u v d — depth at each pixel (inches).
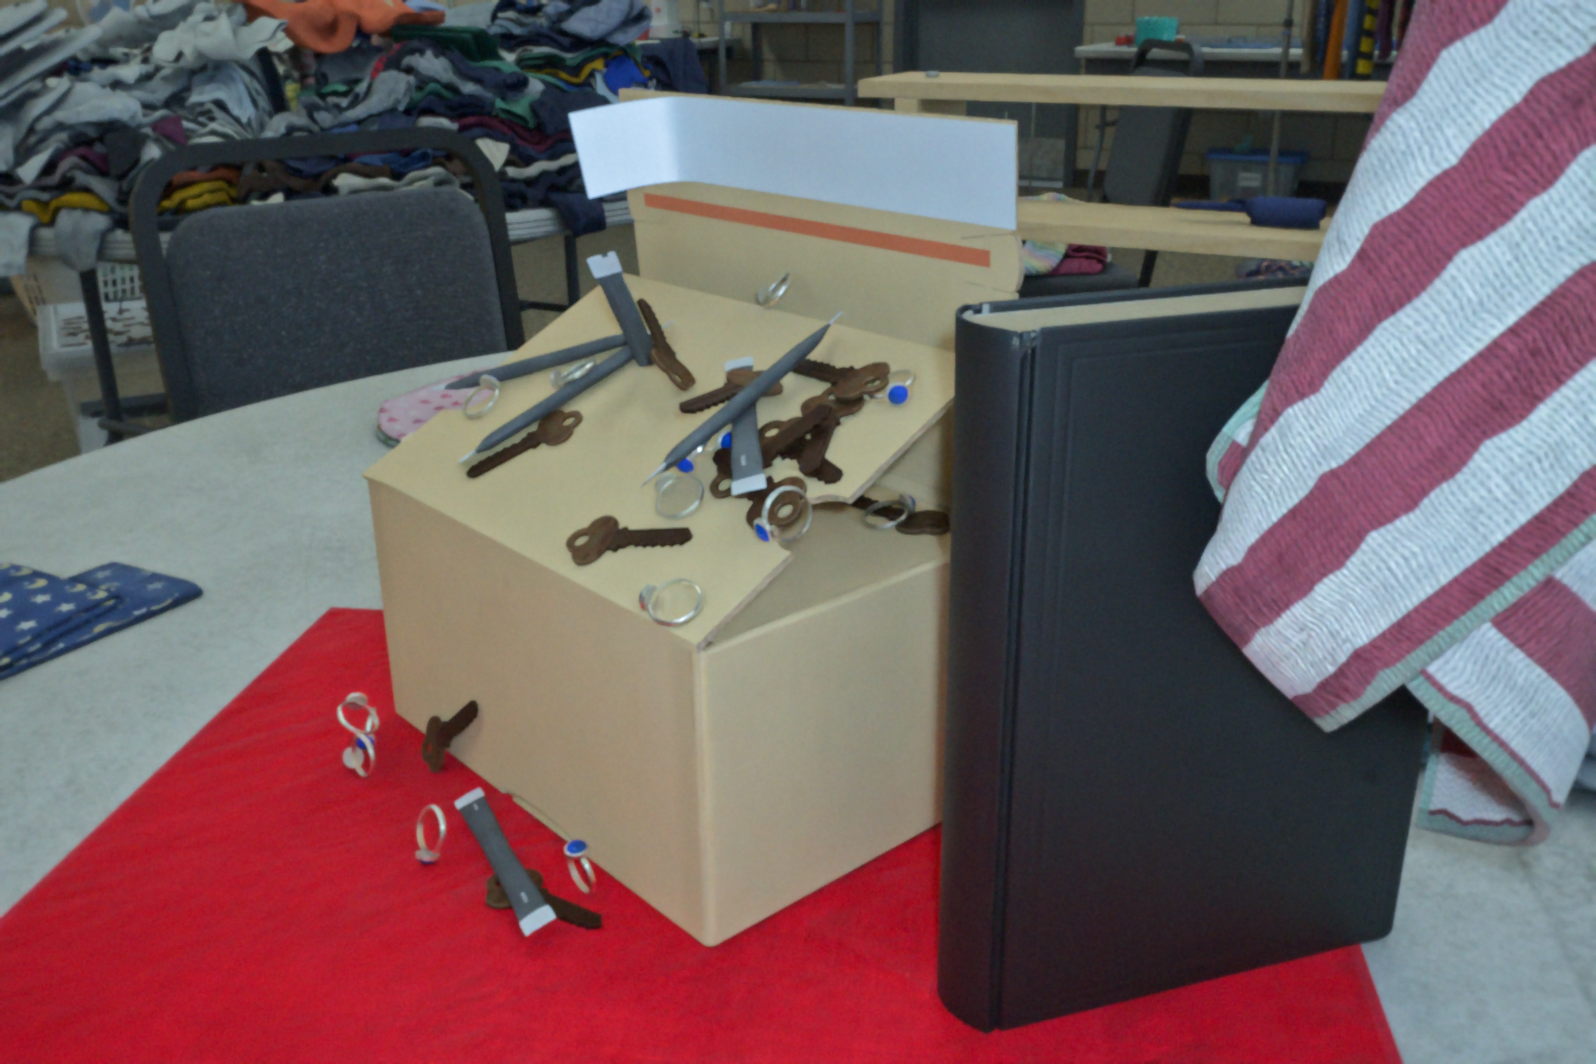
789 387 22.17
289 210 54.48
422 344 57.99
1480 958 19.86
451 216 58.12
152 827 23.18
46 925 20.80
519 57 99.10
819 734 20.40
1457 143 13.24
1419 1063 17.97
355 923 20.76
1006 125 19.84
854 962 19.82
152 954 20.15
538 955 20.04
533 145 85.95
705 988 19.35
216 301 53.16
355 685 27.76
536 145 86.03
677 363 23.11
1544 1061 17.98
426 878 21.78
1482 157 13.15
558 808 22.49
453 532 22.91
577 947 20.19
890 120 21.46
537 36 98.87
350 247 55.85
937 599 21.40
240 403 54.08
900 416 20.56
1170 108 117.36
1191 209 37.08
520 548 21.45
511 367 25.36
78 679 28.28
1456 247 13.33
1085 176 294.23
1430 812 18.48
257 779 24.54
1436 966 19.71
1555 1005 18.95
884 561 21.20
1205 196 283.35
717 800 19.35
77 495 38.43
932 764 22.40
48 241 80.61
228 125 84.11
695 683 18.64
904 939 20.28
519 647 22.15
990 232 20.71
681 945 20.21
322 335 55.58
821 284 23.87
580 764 21.58
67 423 145.92
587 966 19.80
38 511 37.30
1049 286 119.26
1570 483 13.33
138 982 19.59
